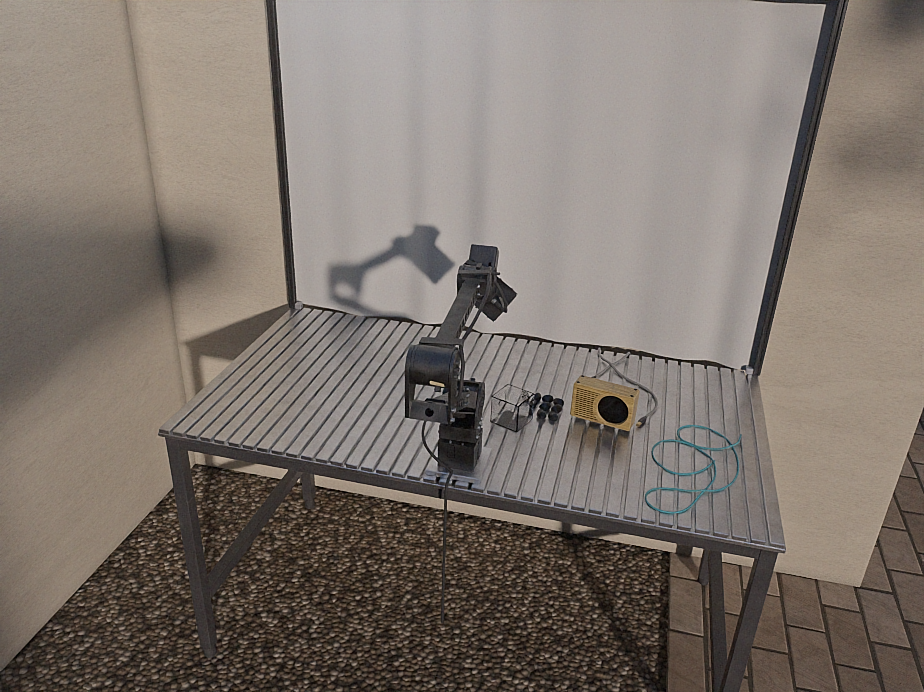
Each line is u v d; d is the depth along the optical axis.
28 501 2.197
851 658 2.323
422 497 2.861
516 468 1.805
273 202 2.478
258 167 2.437
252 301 2.662
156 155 2.505
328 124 2.268
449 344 1.393
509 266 2.323
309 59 2.202
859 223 2.083
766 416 2.392
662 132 2.054
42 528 2.268
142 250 2.544
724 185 2.061
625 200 2.154
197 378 2.870
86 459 2.417
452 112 2.169
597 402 1.942
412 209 2.324
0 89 1.908
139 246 2.526
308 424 1.939
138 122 2.435
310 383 2.132
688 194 2.095
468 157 2.215
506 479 1.787
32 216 2.065
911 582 2.610
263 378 2.131
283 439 1.878
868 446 2.354
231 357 2.790
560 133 2.115
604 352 2.329
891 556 2.718
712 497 1.737
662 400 2.097
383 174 2.291
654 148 2.079
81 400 2.356
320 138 2.295
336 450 1.866
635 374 2.216
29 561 2.235
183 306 2.742
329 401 2.037
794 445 2.412
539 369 2.224
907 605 2.518
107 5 2.229
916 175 1.999
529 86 2.088
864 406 2.302
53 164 2.112
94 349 2.381
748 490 1.760
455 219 2.311
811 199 2.086
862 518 2.465
